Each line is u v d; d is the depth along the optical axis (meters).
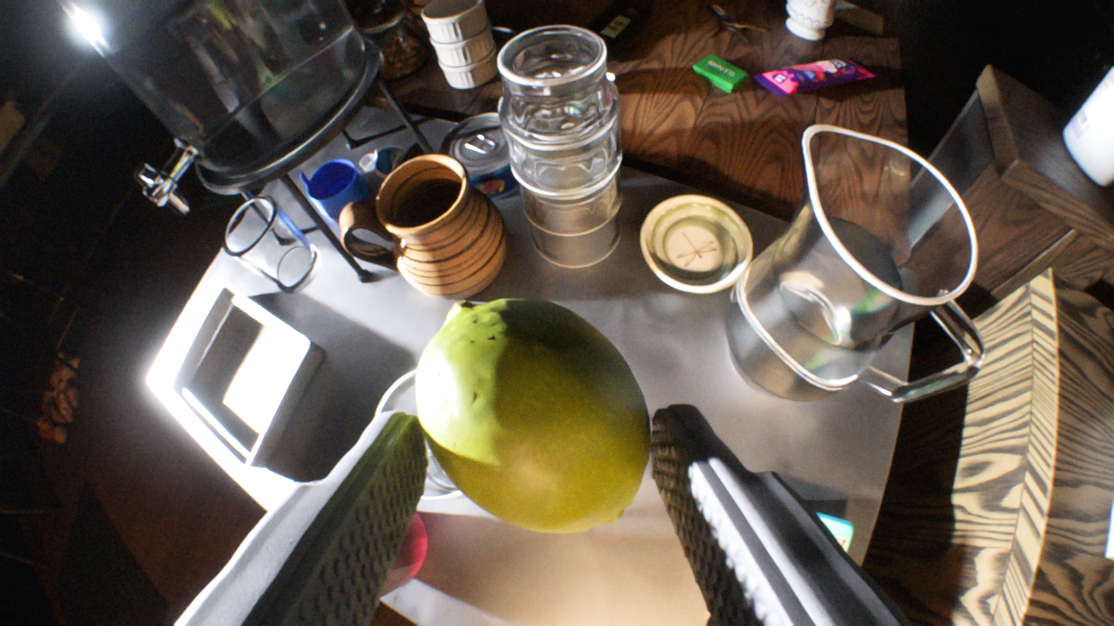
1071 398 0.198
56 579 1.025
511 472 0.092
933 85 1.697
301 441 0.345
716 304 0.362
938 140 1.540
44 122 0.849
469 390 0.094
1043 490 0.184
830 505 0.289
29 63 1.370
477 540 0.305
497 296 0.383
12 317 1.782
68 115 1.903
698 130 0.493
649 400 0.337
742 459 0.312
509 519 0.102
